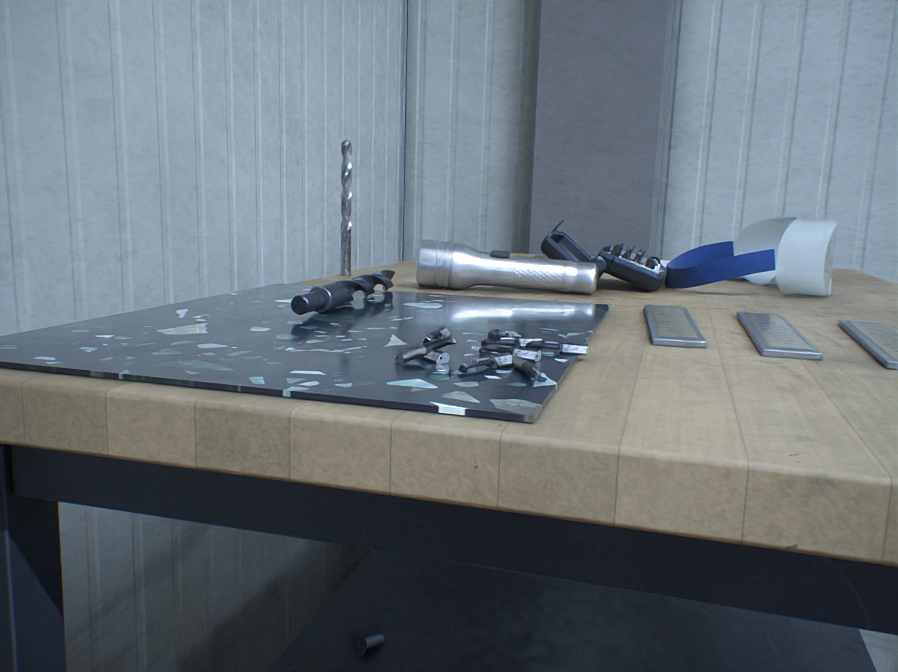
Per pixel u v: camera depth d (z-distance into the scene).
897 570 0.287
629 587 0.316
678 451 0.271
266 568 1.070
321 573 1.253
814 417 0.321
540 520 0.322
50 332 0.439
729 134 1.305
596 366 0.408
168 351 0.397
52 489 0.389
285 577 1.131
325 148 1.146
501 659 0.776
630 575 0.315
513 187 1.417
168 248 0.811
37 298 0.650
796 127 1.277
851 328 0.538
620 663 0.776
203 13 0.838
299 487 0.350
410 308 0.578
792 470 0.259
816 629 0.853
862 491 0.254
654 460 0.271
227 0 0.881
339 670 0.751
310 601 1.218
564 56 1.261
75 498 0.386
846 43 1.239
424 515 0.336
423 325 0.502
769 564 0.299
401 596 0.892
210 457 0.320
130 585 0.794
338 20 1.154
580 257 0.871
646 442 0.280
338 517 0.347
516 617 0.855
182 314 0.517
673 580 0.310
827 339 0.516
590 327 0.515
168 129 0.795
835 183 1.274
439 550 0.336
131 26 0.733
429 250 0.719
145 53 0.754
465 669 0.758
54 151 0.655
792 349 0.451
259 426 0.312
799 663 0.788
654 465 0.271
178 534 0.868
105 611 0.762
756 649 0.810
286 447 0.310
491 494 0.289
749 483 0.263
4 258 0.615
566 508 0.282
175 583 0.871
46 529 0.421
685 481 0.269
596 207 1.285
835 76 1.251
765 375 0.399
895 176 1.250
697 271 0.761
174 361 0.374
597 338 0.493
